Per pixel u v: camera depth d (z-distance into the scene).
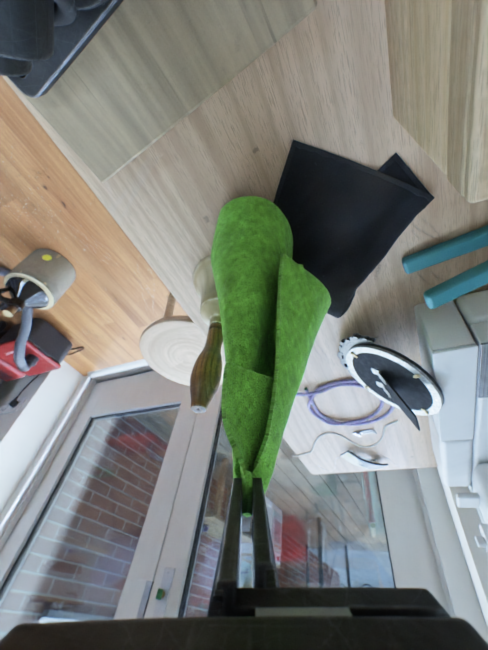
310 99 0.229
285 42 0.209
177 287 0.369
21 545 1.327
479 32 0.095
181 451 1.308
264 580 0.082
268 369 0.238
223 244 0.247
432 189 0.263
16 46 0.113
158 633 0.063
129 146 0.249
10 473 1.483
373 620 0.067
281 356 0.186
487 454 0.416
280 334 0.192
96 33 0.204
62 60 0.208
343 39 0.205
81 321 1.582
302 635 0.063
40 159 1.033
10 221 1.213
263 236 0.242
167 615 0.919
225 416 0.152
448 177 0.143
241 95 0.232
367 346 0.342
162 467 1.292
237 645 0.060
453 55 0.114
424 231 0.290
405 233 0.293
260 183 0.275
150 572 1.022
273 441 0.165
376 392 0.403
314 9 0.187
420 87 0.156
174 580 0.975
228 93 0.232
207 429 1.332
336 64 0.214
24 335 1.328
